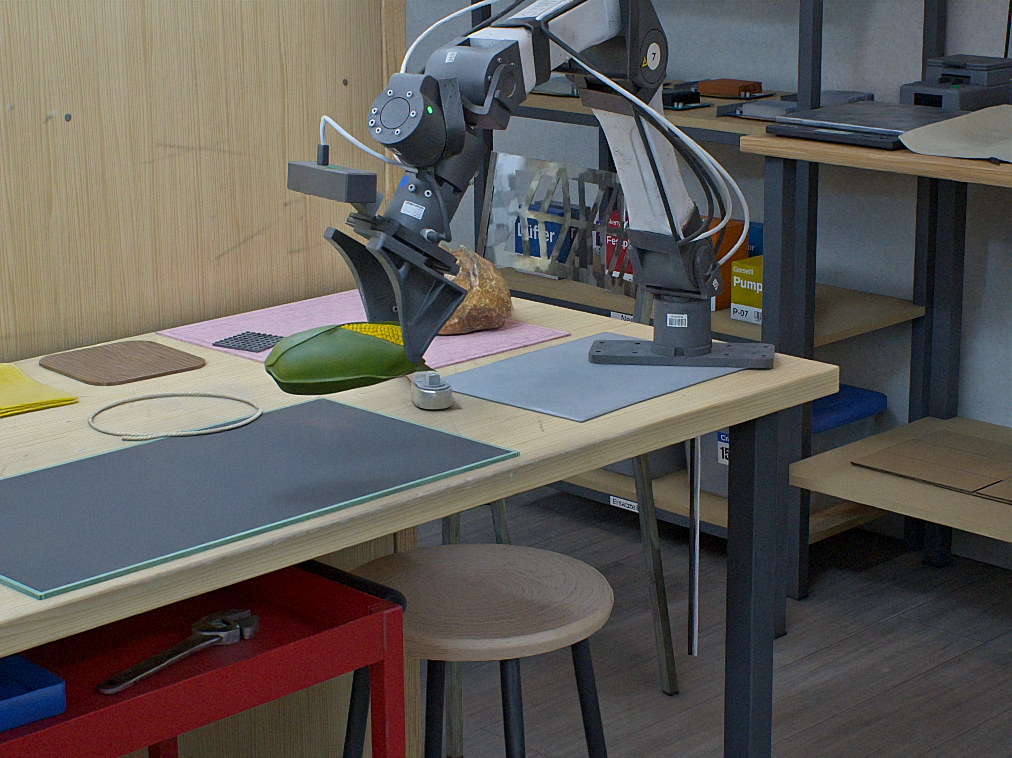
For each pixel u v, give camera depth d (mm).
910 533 4346
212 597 2228
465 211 5170
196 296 2602
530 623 2350
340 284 2759
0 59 2358
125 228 2512
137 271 2535
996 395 4202
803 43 3837
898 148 3553
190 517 1877
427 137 1897
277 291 2689
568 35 2069
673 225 2261
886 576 4211
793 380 2313
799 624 3972
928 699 3638
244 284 2650
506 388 2281
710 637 3916
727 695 2469
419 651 2318
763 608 2431
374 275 1994
